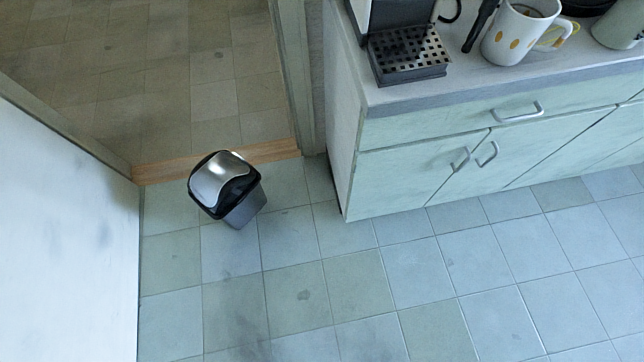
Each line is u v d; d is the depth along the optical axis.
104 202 1.138
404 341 1.136
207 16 1.899
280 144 1.502
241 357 1.125
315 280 1.233
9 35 1.862
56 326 0.827
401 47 0.501
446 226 1.315
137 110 1.606
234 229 1.327
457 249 1.273
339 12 0.587
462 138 0.720
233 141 1.515
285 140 1.512
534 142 0.838
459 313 1.172
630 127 0.883
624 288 1.198
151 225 1.342
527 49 0.488
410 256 1.265
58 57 1.777
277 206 1.368
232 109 1.597
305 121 1.194
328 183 1.410
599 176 1.399
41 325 0.785
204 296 1.215
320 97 1.098
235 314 1.186
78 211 0.999
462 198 1.246
